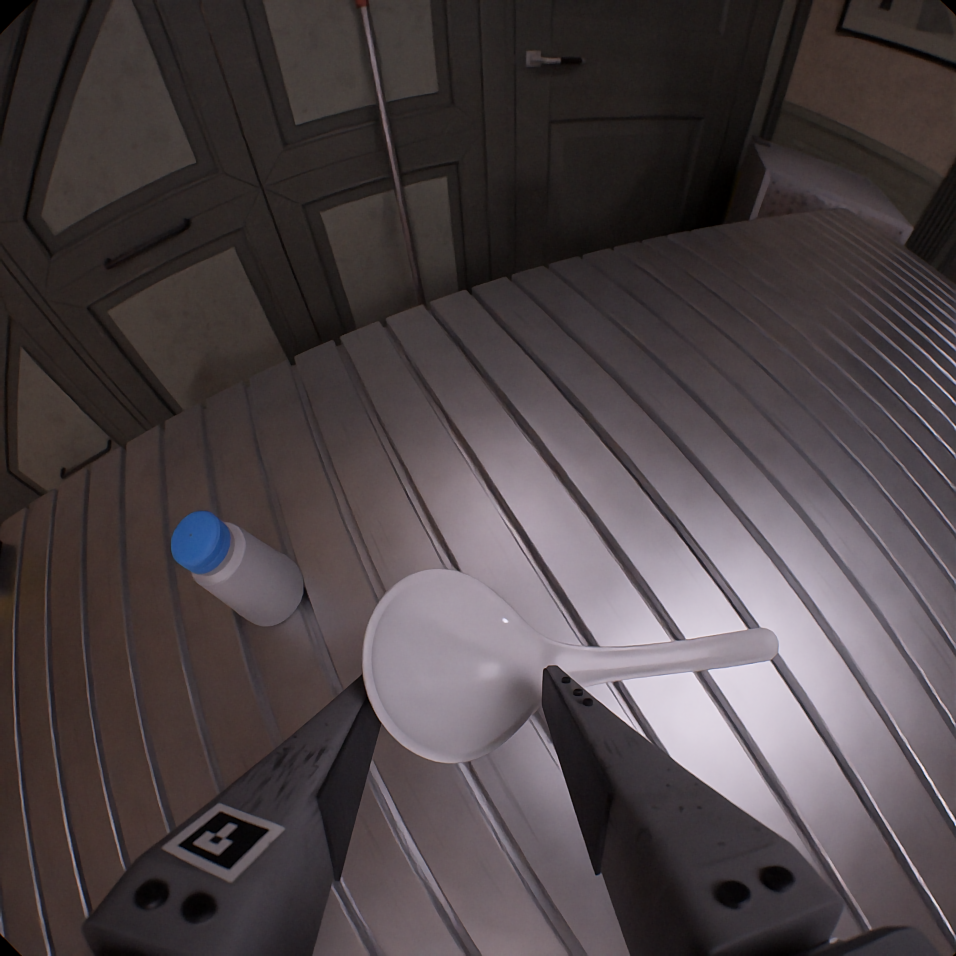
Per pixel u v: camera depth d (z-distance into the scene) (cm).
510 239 130.3
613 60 89.1
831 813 20.7
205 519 23.2
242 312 106.2
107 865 19.4
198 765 24.6
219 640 29.8
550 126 102.4
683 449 38.4
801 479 35.4
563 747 9.5
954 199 81.5
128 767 23.8
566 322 47.3
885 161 96.8
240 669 28.7
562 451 37.9
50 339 76.8
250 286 101.6
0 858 17.7
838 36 83.0
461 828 23.0
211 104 61.7
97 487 38.2
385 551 33.6
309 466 38.2
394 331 47.7
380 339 47.0
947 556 29.8
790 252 58.6
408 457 38.2
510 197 117.3
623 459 38.2
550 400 41.1
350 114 79.5
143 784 23.3
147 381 104.8
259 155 76.3
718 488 35.9
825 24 83.6
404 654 12.2
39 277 65.3
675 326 46.9
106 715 25.9
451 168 103.0
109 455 40.6
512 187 114.6
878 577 29.7
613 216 140.1
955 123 69.4
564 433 39.0
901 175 94.9
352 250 109.2
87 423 100.3
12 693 25.8
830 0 76.5
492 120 93.5
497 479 36.7
